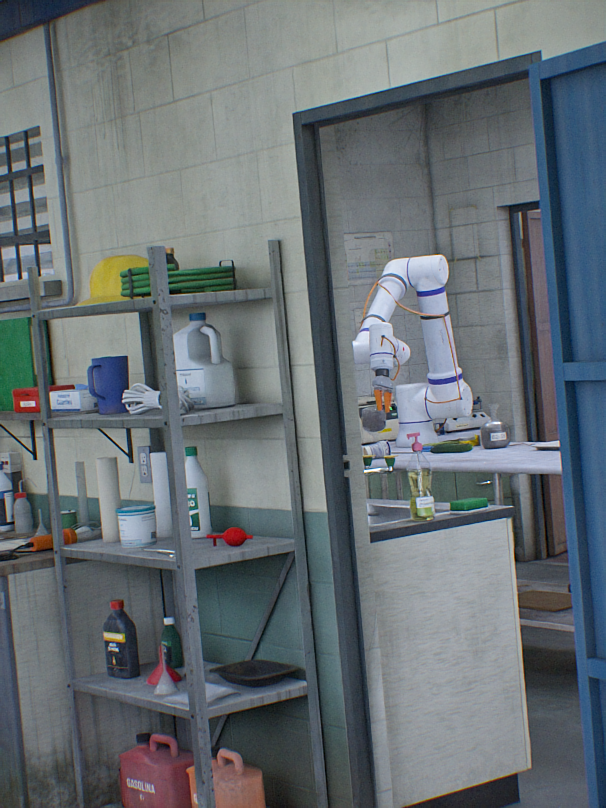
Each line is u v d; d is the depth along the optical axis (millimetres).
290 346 4803
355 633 4750
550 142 3830
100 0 5442
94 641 5329
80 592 5304
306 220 4690
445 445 7483
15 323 5943
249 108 4850
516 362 10182
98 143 5538
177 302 4595
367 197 10266
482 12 4056
